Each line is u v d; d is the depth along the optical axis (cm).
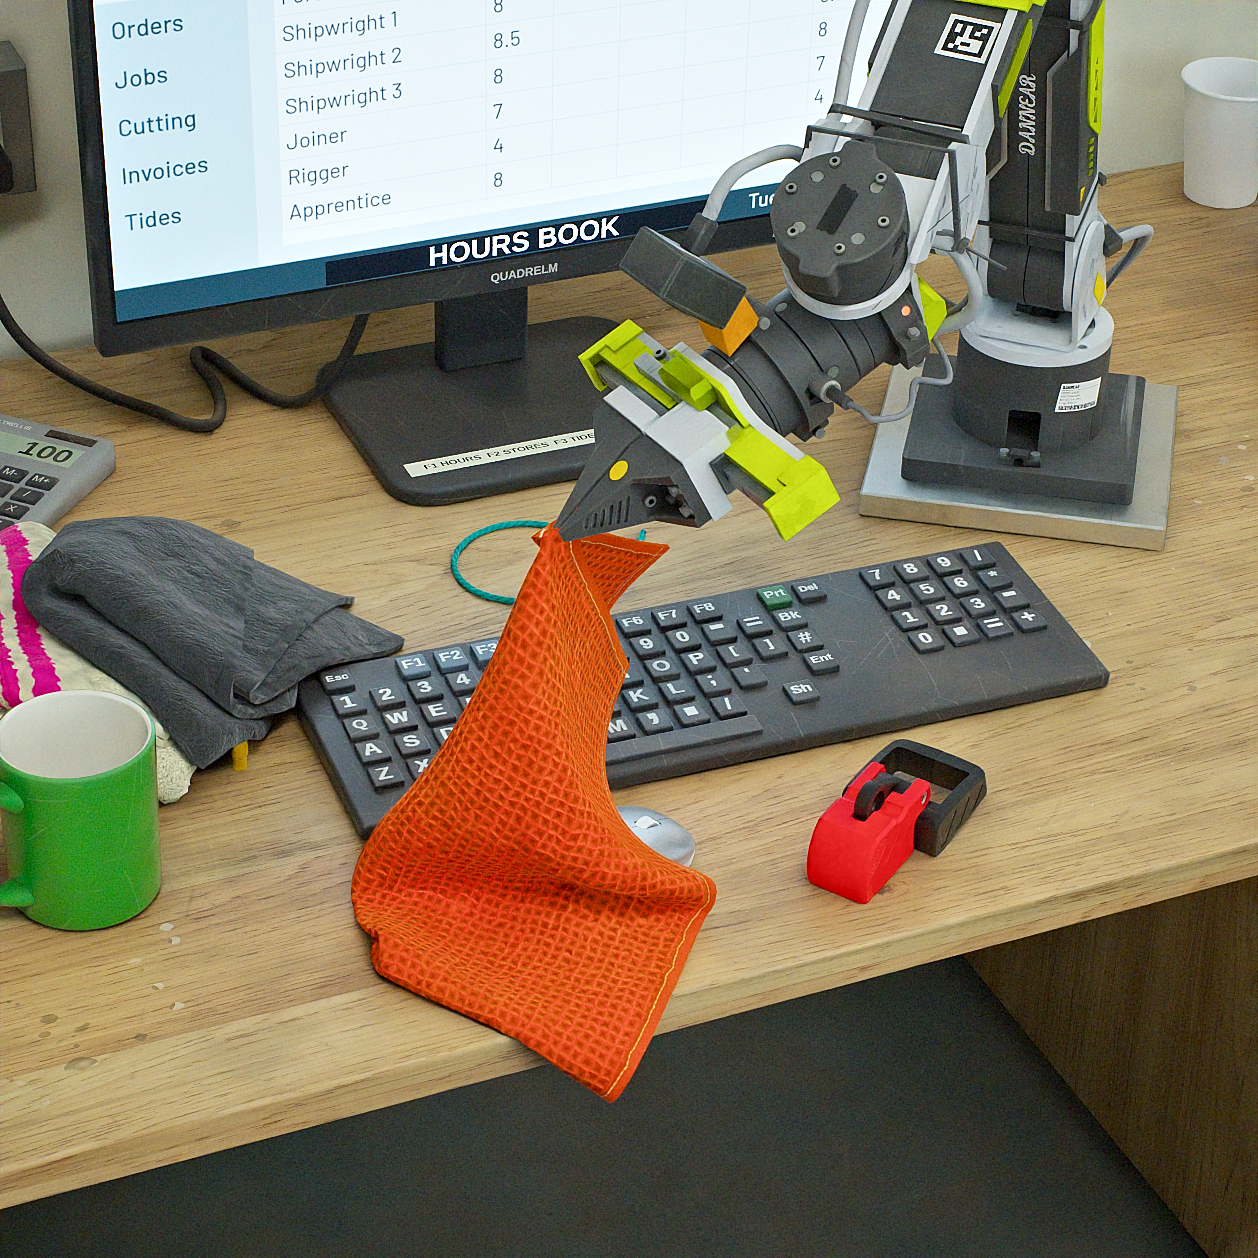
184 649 160.5
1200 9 230.6
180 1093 142.0
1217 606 179.9
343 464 191.4
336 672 167.6
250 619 166.2
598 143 187.1
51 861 149.1
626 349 150.5
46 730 153.1
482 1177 243.5
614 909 152.2
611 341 151.2
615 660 156.5
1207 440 196.7
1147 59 231.0
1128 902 158.9
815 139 144.7
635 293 212.3
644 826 157.4
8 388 198.7
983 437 188.9
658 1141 247.5
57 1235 236.9
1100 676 171.4
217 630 162.6
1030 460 186.5
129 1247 236.0
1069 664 171.9
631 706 166.5
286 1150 245.6
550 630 145.0
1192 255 219.5
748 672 169.4
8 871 152.3
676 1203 241.5
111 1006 147.1
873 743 167.2
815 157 140.4
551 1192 242.2
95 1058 143.9
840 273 138.3
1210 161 224.2
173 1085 142.5
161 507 186.5
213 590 166.0
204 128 176.0
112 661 160.2
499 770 146.2
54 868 149.3
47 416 195.7
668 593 179.6
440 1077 145.5
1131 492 185.7
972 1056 257.2
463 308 197.1
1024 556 184.1
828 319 143.7
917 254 140.8
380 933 148.8
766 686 169.0
